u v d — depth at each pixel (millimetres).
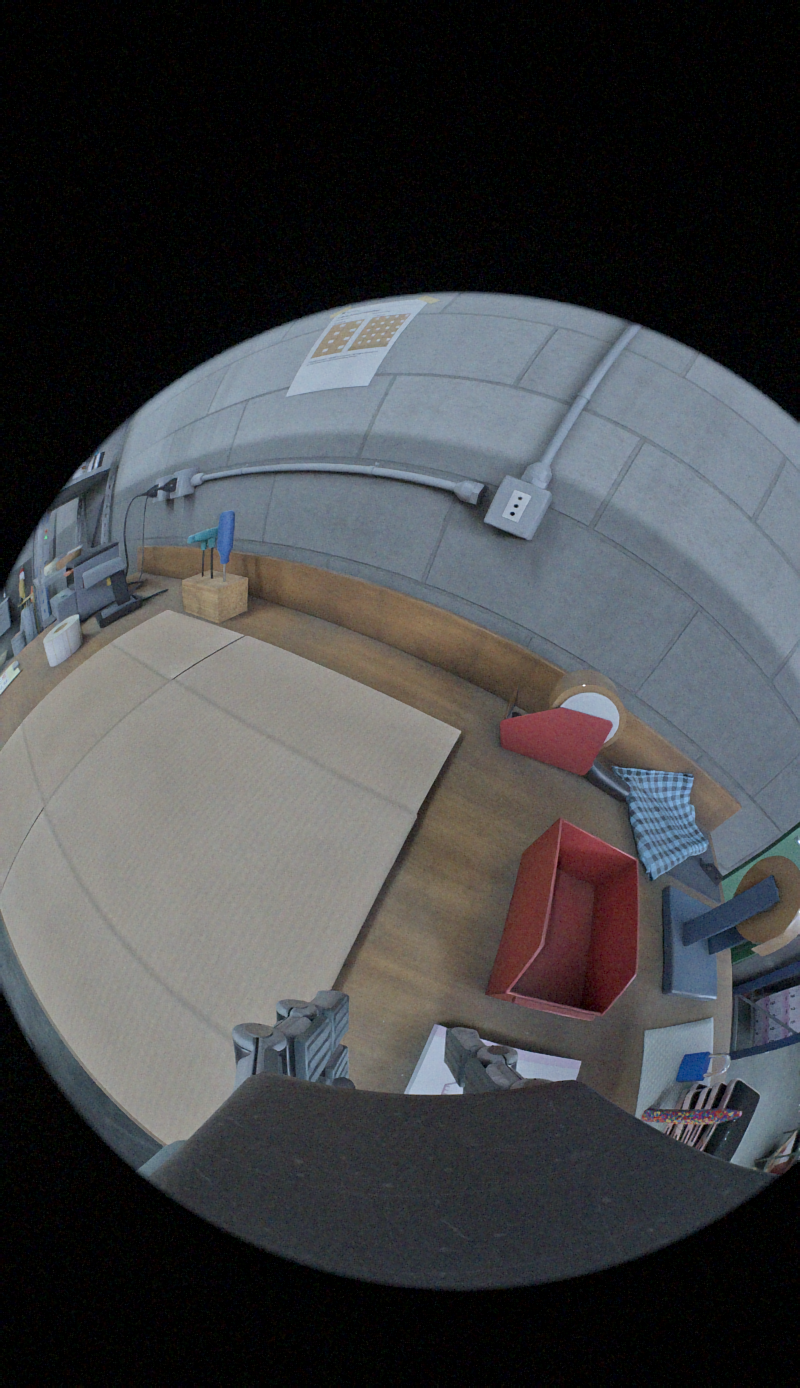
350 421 223
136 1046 75
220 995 144
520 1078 68
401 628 480
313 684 365
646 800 486
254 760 270
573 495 280
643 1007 262
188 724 257
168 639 320
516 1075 69
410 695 440
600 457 219
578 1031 229
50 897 81
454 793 357
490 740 440
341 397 175
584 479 255
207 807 222
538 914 228
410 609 452
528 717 394
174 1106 61
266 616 455
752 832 545
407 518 364
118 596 279
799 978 1077
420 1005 210
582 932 298
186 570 445
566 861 324
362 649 476
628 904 267
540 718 391
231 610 410
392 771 326
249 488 318
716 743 458
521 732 414
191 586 346
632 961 218
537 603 419
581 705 364
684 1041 237
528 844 351
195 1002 130
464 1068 84
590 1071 202
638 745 494
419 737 373
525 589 409
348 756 317
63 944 73
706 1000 277
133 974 111
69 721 167
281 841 237
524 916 250
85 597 216
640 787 503
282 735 300
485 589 427
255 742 282
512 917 272
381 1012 196
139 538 369
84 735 176
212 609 379
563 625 431
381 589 436
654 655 408
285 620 463
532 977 251
